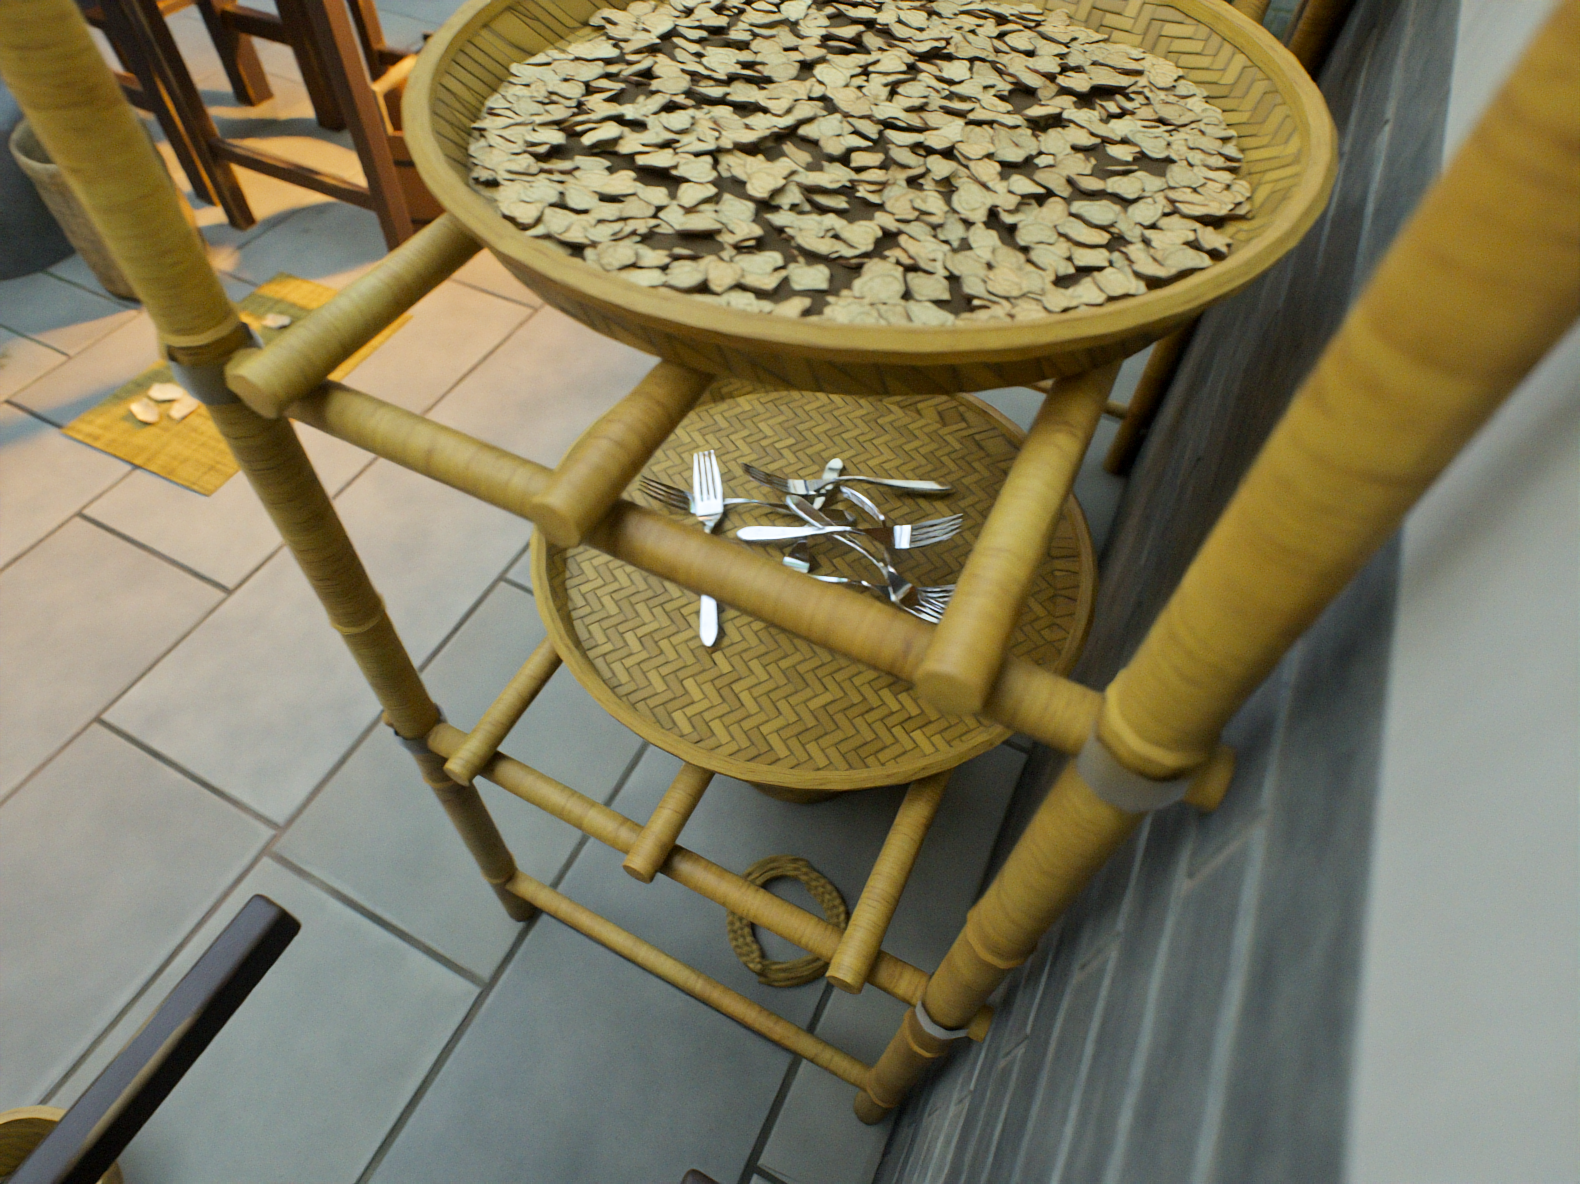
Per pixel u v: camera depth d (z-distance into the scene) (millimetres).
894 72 553
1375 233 445
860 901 649
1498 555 197
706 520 833
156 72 1795
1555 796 148
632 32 590
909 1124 853
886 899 642
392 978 1077
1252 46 521
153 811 1201
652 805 1215
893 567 799
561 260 373
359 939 1104
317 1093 1002
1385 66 640
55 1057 1023
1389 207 439
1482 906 154
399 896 1136
